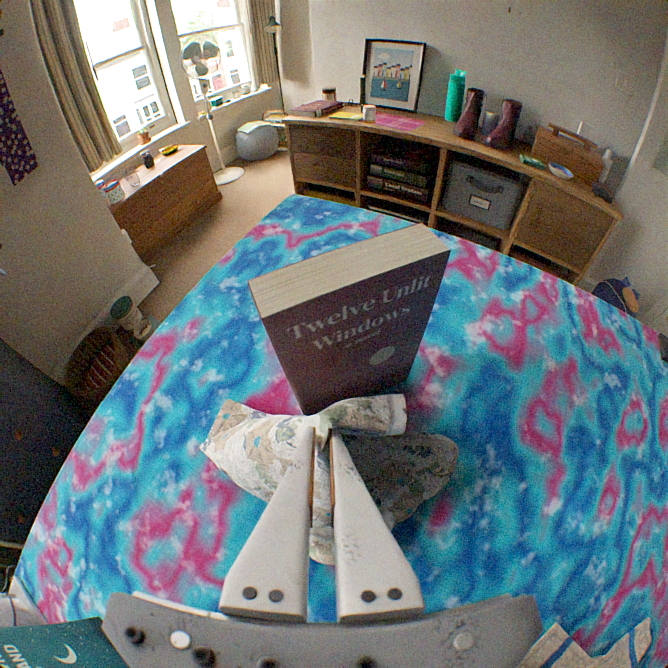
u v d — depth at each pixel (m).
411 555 0.238
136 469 0.293
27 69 0.388
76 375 1.231
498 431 0.303
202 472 0.295
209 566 0.234
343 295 0.172
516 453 0.286
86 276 1.211
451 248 0.477
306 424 0.182
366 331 0.215
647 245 0.879
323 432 0.162
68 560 0.208
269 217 0.551
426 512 0.263
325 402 0.289
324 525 0.233
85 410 1.208
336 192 1.694
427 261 0.180
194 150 1.753
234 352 0.382
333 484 0.122
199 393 0.351
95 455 0.299
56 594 0.170
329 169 1.293
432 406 0.328
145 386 0.358
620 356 0.338
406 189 1.225
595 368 0.332
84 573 0.203
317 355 0.212
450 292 0.422
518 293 0.416
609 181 0.888
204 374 0.366
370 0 0.779
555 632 0.147
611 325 0.371
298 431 0.187
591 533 0.211
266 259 0.480
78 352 1.279
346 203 1.436
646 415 0.276
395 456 0.277
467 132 0.924
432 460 0.265
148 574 0.220
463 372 0.349
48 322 1.066
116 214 1.443
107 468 0.291
